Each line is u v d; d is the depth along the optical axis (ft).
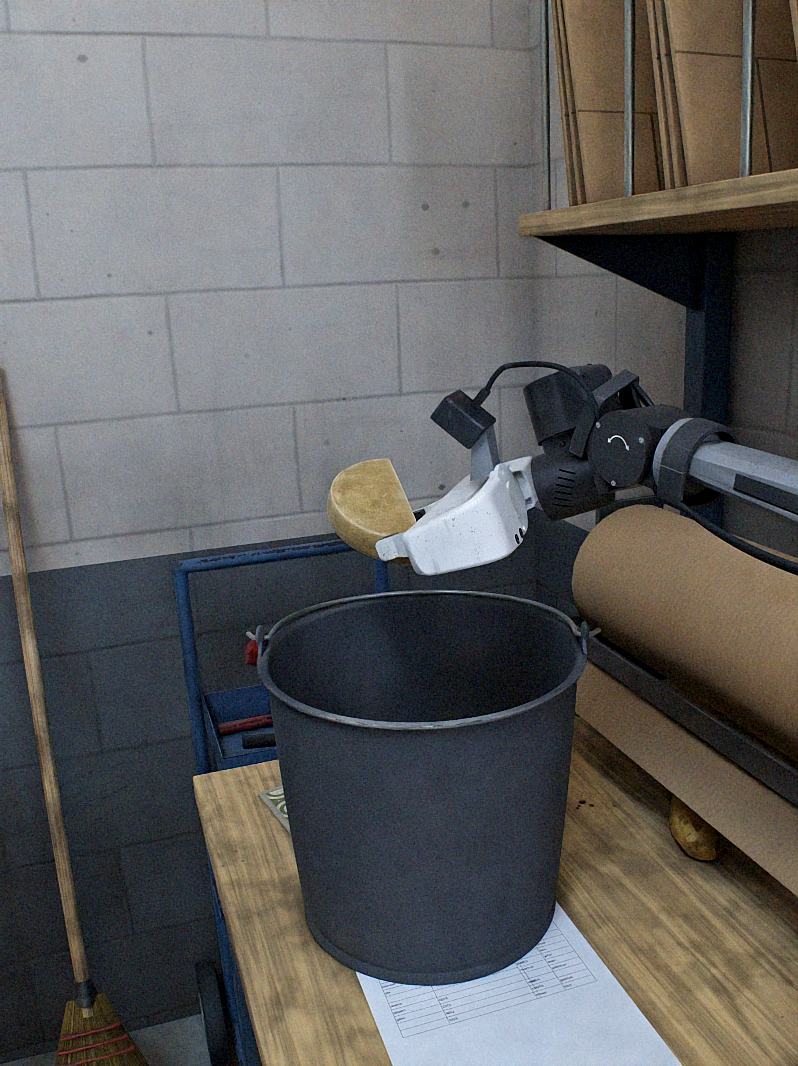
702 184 2.564
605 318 4.969
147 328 5.006
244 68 4.853
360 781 2.369
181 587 4.840
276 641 2.823
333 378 5.425
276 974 2.641
